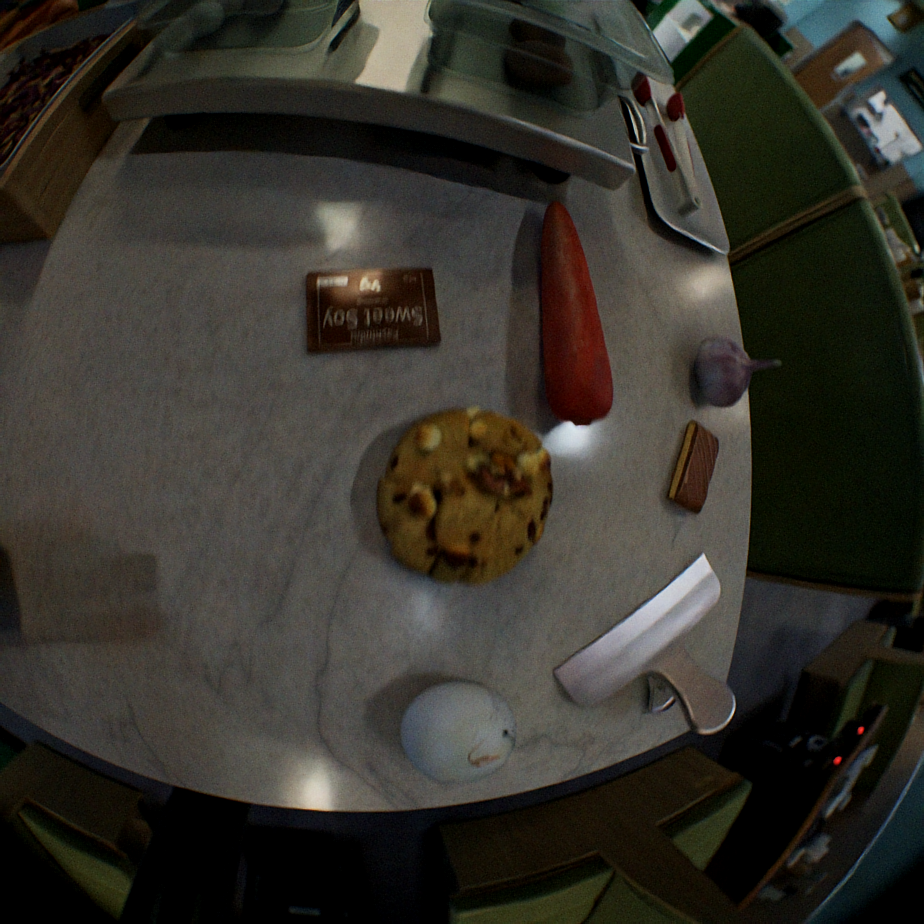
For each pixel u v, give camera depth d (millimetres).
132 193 159
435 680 177
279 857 493
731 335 302
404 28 175
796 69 2595
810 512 901
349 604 172
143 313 158
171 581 142
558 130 193
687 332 280
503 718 147
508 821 785
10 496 105
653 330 267
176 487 153
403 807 149
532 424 221
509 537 166
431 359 208
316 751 145
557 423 227
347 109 171
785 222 1027
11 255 116
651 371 259
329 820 663
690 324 283
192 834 198
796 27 2238
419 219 221
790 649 1441
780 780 815
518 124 186
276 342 182
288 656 155
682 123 318
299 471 176
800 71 2568
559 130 193
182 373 163
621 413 244
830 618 1645
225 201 182
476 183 240
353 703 160
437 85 172
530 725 187
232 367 173
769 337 1140
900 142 2656
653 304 272
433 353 209
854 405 796
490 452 174
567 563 214
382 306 198
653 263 282
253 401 174
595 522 224
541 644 200
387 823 719
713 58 1218
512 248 238
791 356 1044
